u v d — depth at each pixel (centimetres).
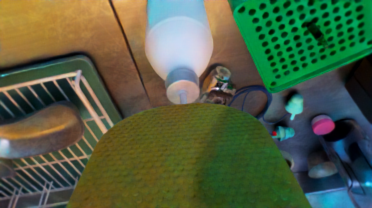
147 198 10.9
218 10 36.5
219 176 11.7
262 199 10.3
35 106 46.8
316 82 47.1
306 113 52.8
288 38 34.2
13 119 42.1
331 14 32.1
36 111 41.7
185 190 11.2
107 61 41.3
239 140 14.1
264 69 37.5
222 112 17.0
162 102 48.3
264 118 53.1
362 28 33.7
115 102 47.6
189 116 16.9
